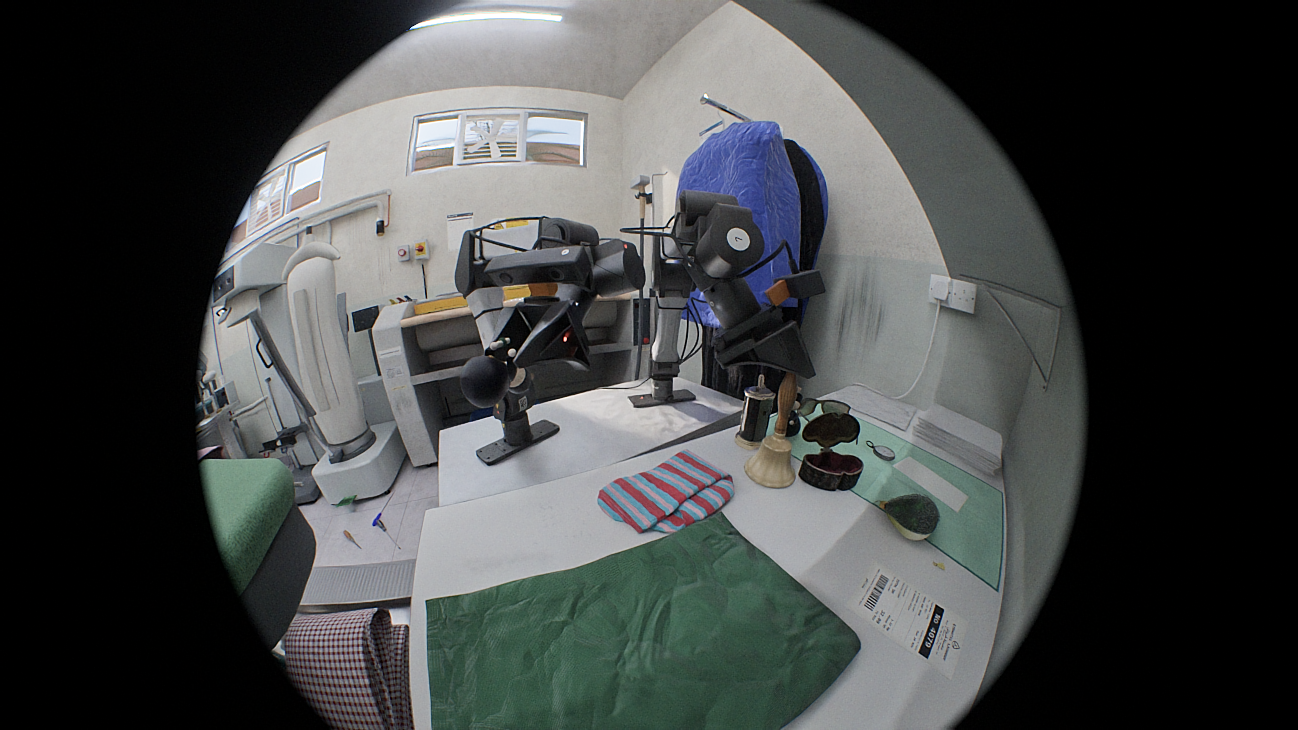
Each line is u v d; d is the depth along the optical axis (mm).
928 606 143
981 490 257
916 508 218
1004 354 329
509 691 117
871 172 508
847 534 261
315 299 772
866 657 128
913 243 497
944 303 454
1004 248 115
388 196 1109
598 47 854
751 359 301
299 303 690
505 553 255
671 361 710
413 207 1291
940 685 67
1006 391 337
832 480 327
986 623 85
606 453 555
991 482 265
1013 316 277
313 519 879
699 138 1085
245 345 723
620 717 108
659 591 207
